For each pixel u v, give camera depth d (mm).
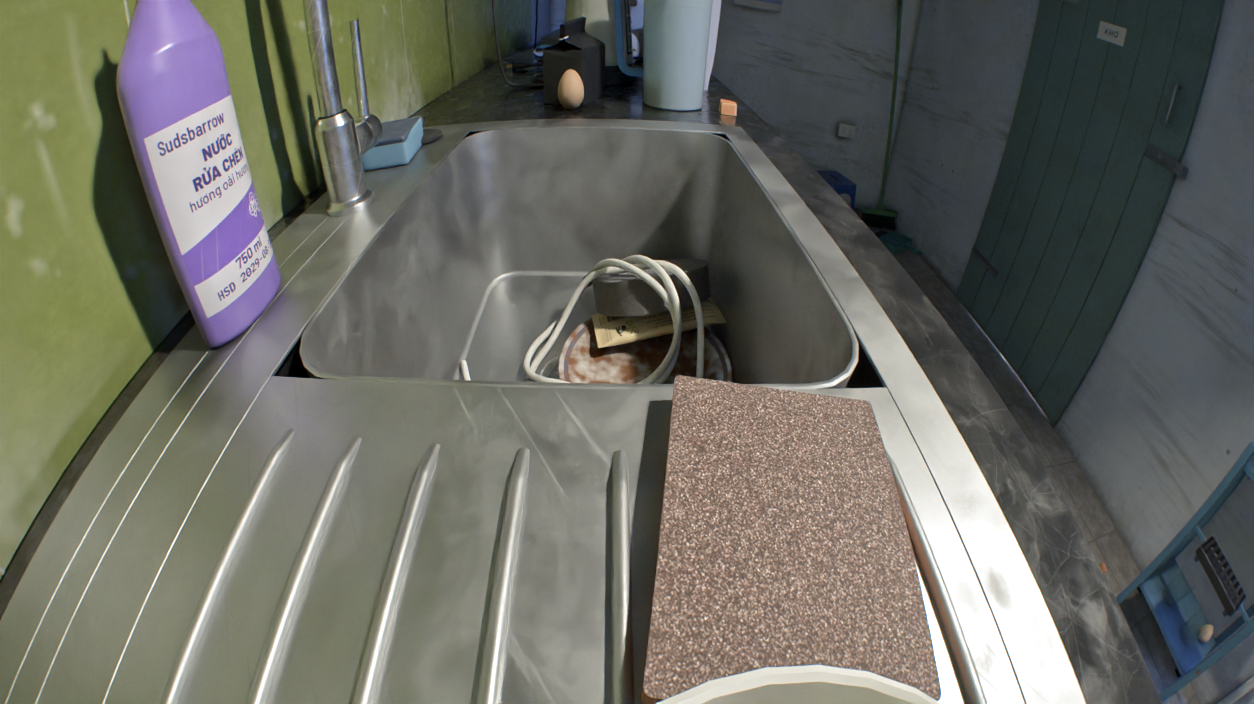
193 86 160
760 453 168
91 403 158
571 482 172
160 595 108
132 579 107
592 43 661
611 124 567
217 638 105
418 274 404
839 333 264
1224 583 335
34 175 104
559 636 128
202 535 132
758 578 131
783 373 350
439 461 175
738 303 479
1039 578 131
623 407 203
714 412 183
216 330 212
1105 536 904
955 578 136
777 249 373
